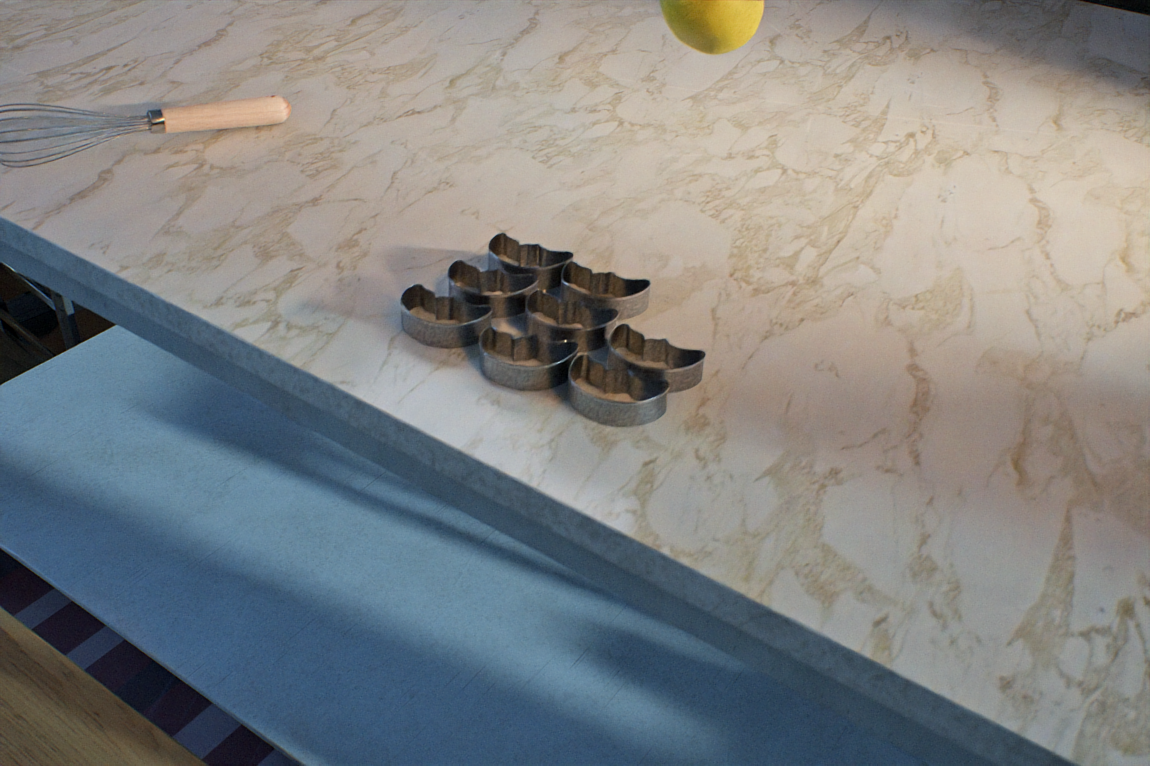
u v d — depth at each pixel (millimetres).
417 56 1337
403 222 1013
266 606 1505
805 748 1359
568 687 1418
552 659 1452
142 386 1878
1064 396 840
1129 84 1354
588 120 1208
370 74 1287
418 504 1675
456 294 896
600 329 855
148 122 1120
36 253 990
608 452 768
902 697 632
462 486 800
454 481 803
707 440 782
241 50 1331
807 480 752
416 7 1476
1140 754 589
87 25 1377
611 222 1028
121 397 1852
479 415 795
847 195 1090
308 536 1613
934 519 727
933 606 666
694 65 1349
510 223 1019
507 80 1289
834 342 886
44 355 2322
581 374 833
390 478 1718
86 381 1883
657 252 988
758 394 827
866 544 706
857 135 1204
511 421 791
